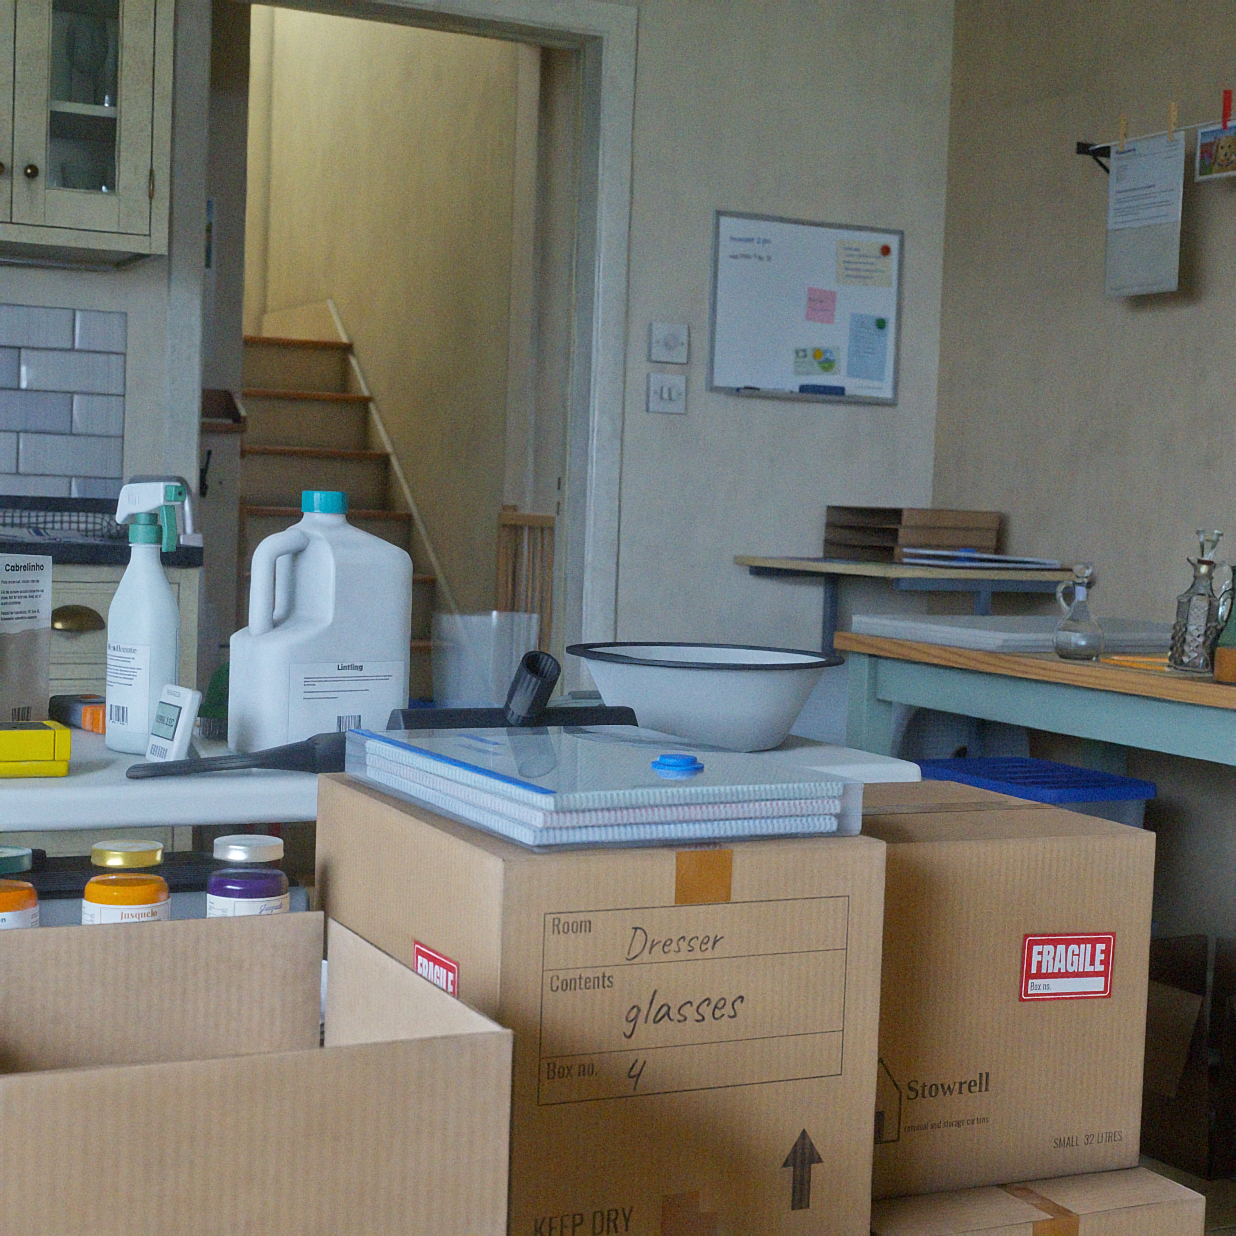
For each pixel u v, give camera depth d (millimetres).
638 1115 1525
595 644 2373
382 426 6670
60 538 3354
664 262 4428
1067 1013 1809
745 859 1550
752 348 4528
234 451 5253
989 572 4089
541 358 5583
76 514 3620
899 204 4686
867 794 2012
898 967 1732
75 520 3608
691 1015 1538
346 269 7021
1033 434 4440
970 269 4652
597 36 4329
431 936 1596
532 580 5625
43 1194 999
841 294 4621
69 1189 1005
